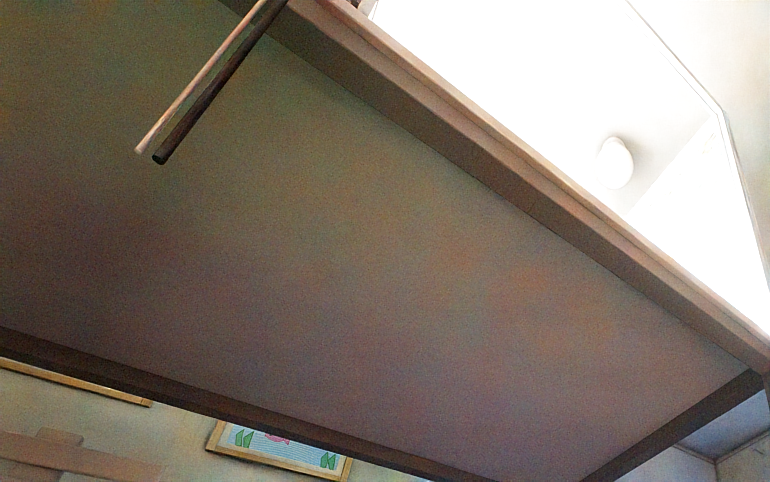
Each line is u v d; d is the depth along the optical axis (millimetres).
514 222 730
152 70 557
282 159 644
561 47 1705
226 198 687
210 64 354
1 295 821
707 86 1818
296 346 941
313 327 900
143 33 529
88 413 1780
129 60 549
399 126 613
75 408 1763
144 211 701
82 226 718
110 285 809
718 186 1417
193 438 1949
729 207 1344
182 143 624
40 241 737
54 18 516
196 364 978
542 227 738
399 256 775
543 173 669
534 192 651
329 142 627
